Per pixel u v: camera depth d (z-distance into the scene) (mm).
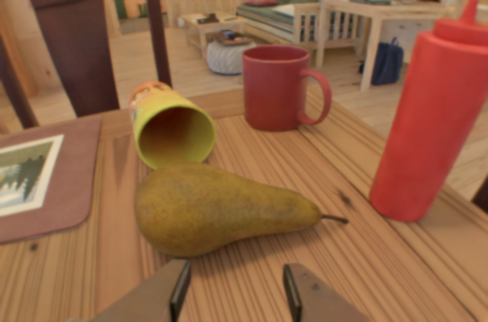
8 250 217
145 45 3948
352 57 3057
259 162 310
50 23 568
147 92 316
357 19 2838
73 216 244
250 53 357
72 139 360
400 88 2307
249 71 325
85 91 662
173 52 3484
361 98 2145
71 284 193
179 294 98
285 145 336
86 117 424
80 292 188
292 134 355
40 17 556
